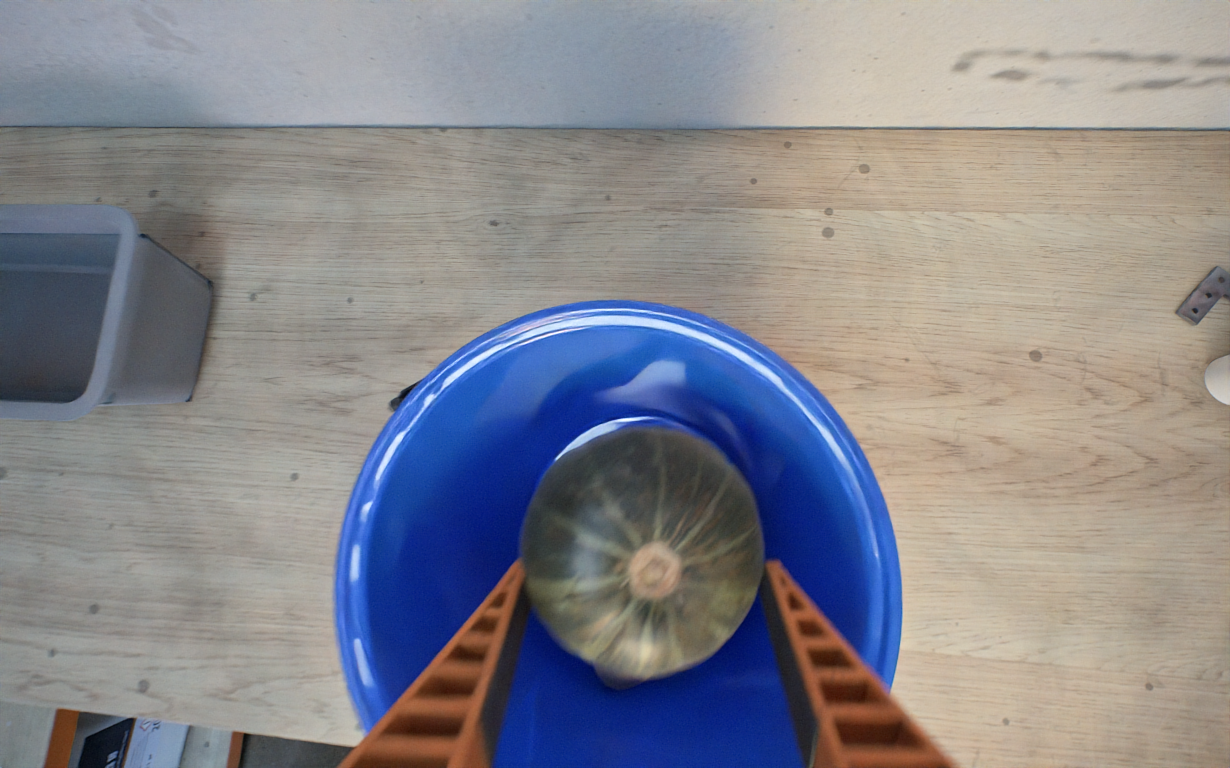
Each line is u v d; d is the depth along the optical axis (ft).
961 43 1.470
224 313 1.936
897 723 0.377
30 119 2.141
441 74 1.729
